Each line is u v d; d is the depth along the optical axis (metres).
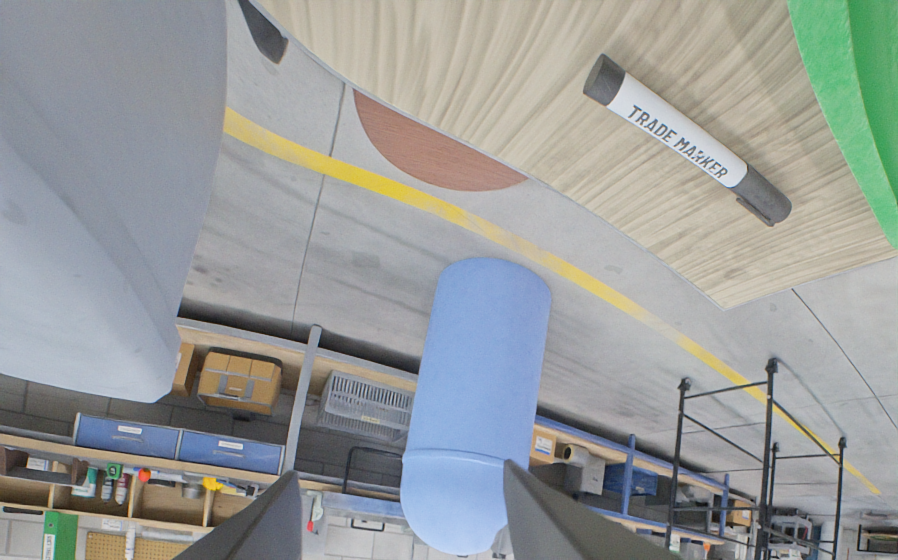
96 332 0.268
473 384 1.332
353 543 2.742
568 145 0.182
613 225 0.245
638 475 3.656
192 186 0.387
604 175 0.202
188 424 2.082
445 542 1.435
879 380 1.655
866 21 0.101
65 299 0.225
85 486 1.426
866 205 0.175
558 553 0.102
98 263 0.232
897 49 0.113
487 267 1.327
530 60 0.134
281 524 0.107
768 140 0.154
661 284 1.367
